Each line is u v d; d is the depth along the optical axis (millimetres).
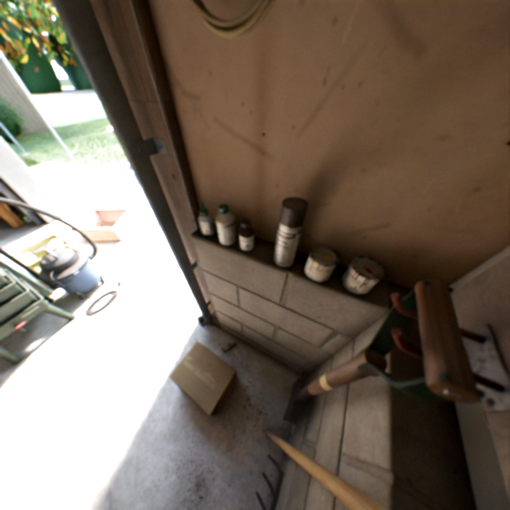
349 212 422
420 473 261
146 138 529
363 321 507
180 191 613
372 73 271
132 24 350
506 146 255
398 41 242
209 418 993
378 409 339
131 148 475
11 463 886
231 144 453
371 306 455
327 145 357
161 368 1165
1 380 1130
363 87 284
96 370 1162
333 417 513
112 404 1041
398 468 264
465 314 237
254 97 363
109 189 3023
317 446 544
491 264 342
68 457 898
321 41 274
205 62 365
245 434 947
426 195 334
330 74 292
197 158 533
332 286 490
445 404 314
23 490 828
